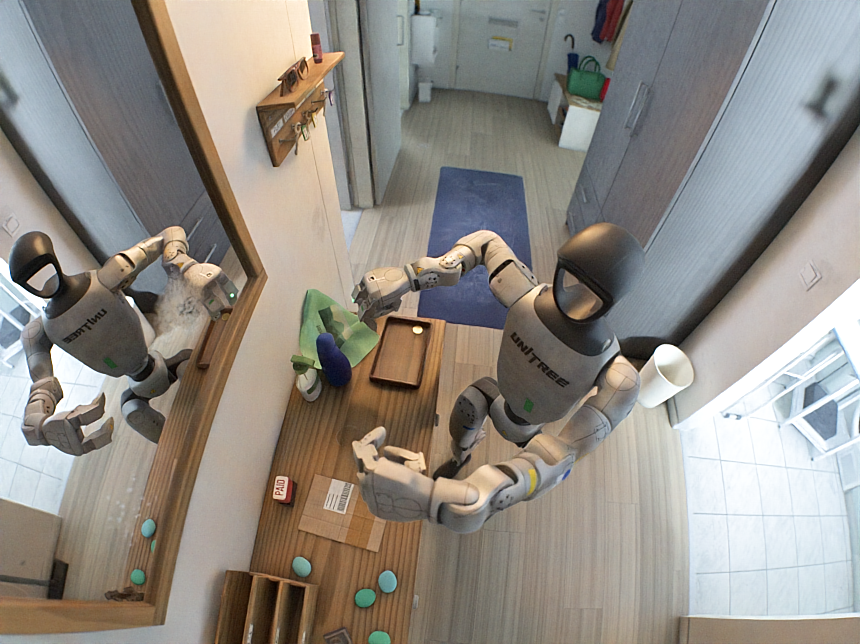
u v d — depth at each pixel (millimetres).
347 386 908
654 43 915
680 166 943
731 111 669
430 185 2500
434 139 2811
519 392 776
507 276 667
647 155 1153
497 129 2931
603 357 588
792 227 892
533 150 2780
